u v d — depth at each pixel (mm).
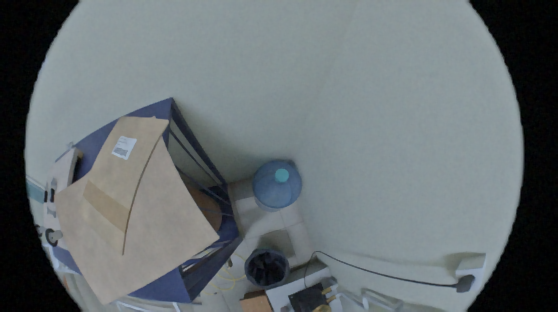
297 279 648
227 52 258
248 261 607
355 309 398
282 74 362
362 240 399
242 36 234
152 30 139
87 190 140
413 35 118
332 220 591
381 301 231
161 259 140
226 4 159
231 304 620
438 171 155
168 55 205
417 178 205
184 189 202
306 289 594
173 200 189
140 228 153
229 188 1034
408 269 194
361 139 354
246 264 598
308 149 686
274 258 819
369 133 322
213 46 233
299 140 762
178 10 132
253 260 738
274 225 946
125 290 82
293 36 262
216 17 177
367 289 345
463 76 64
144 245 142
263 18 207
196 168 691
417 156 201
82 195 127
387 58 200
